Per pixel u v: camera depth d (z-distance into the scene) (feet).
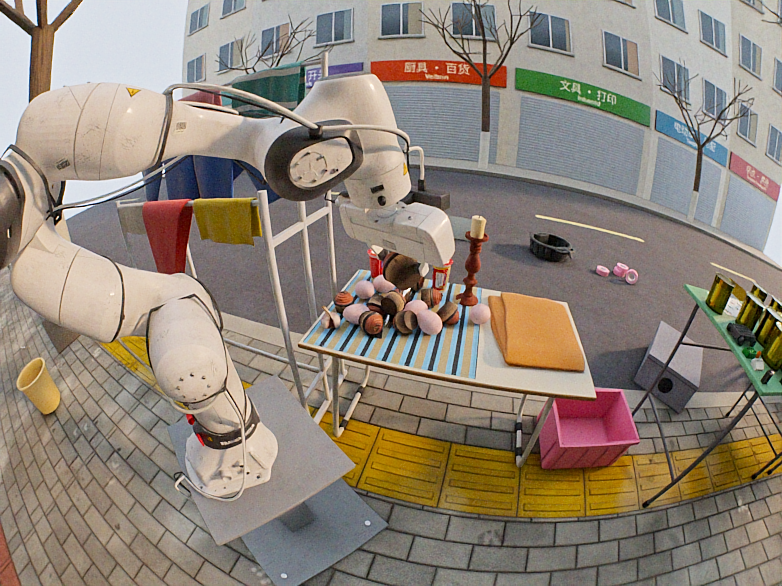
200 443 1.445
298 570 1.984
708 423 2.660
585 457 2.776
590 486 2.636
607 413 3.420
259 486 1.538
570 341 2.464
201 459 1.399
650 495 2.140
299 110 0.930
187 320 1.022
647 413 3.390
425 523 2.593
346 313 2.705
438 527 2.537
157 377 0.880
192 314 1.074
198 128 0.954
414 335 2.681
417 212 1.331
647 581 1.068
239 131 1.088
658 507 1.905
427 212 1.313
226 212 2.301
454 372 2.276
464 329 2.751
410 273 1.624
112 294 0.839
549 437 3.119
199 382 0.943
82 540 1.218
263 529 2.364
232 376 1.323
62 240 0.692
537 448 3.331
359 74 0.899
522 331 2.597
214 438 1.385
